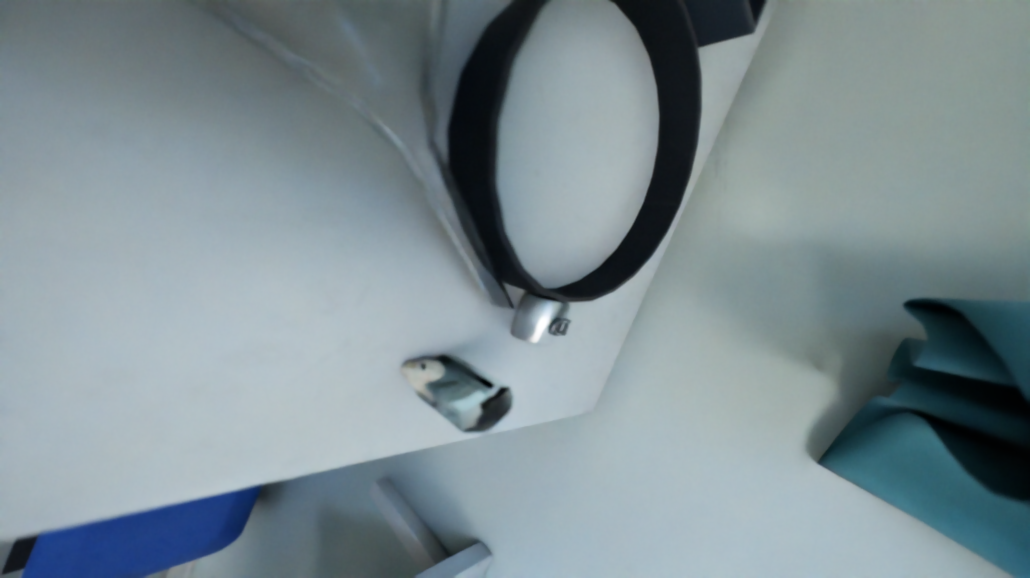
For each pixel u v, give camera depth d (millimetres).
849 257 240
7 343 75
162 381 95
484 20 127
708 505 247
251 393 111
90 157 75
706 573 236
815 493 216
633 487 280
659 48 194
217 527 560
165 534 513
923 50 250
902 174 236
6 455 80
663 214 236
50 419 83
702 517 247
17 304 74
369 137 112
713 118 288
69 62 70
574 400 268
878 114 255
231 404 108
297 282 110
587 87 174
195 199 89
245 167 93
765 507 228
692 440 265
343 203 113
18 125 68
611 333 278
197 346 98
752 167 298
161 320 91
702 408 267
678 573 245
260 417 115
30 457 82
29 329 77
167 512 506
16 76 66
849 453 203
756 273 272
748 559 225
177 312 93
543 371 226
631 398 302
